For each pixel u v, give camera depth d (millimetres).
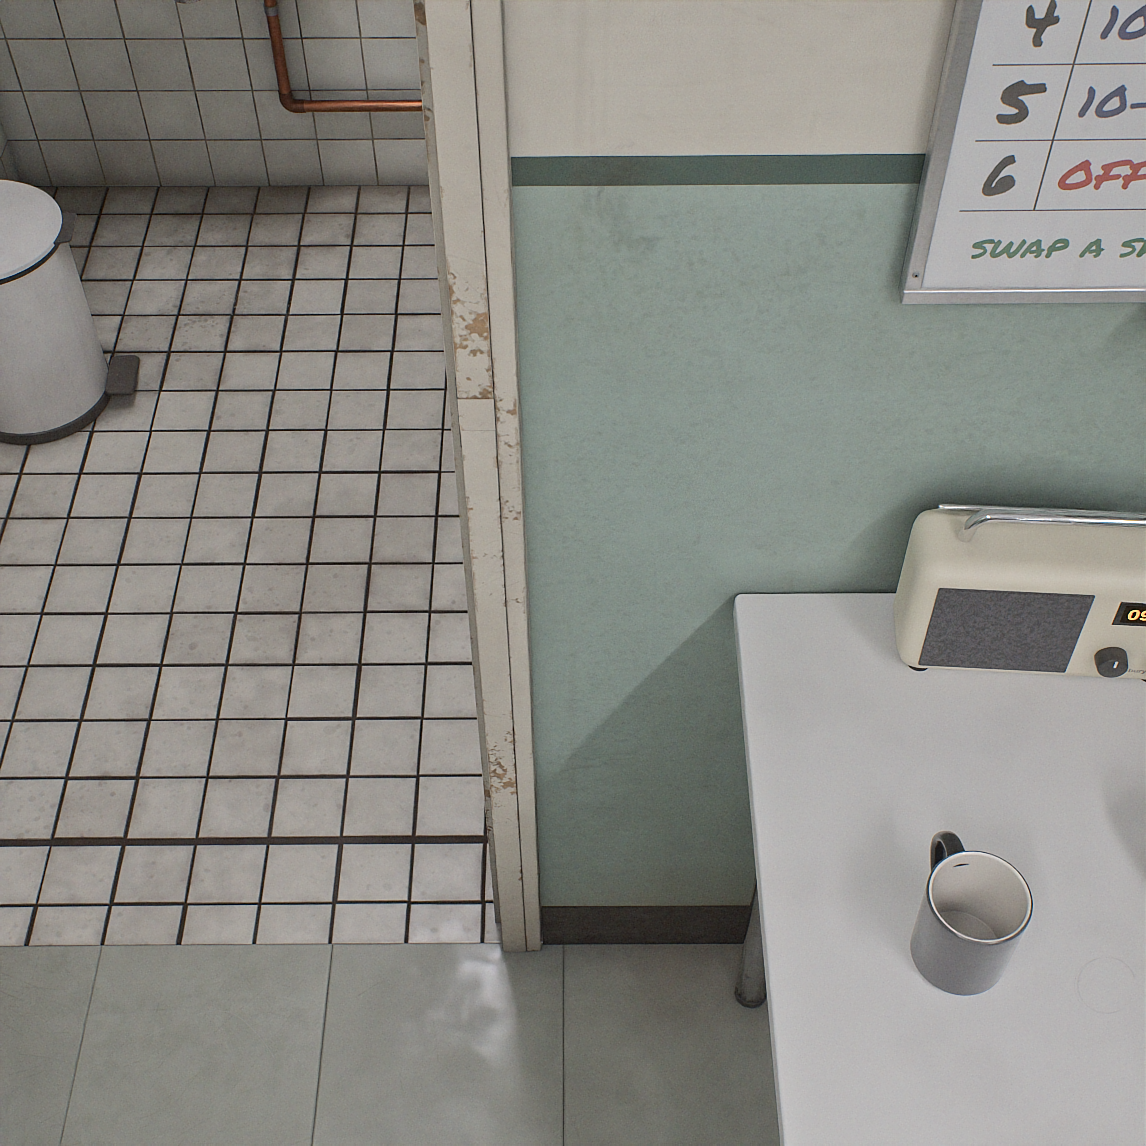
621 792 1792
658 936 2055
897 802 1361
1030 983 1254
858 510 1427
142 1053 1981
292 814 2203
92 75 2945
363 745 2276
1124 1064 1211
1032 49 1056
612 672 1616
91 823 2196
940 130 1099
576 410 1330
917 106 1106
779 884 1311
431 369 2789
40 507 2581
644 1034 1993
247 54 2912
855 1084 1201
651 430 1348
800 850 1332
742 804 1812
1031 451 1369
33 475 2628
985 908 1267
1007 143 1112
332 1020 2007
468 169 1128
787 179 1151
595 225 1183
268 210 3085
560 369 1294
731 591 1516
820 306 1243
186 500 2589
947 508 1366
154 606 2445
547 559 1479
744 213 1175
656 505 1421
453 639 2400
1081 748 1396
